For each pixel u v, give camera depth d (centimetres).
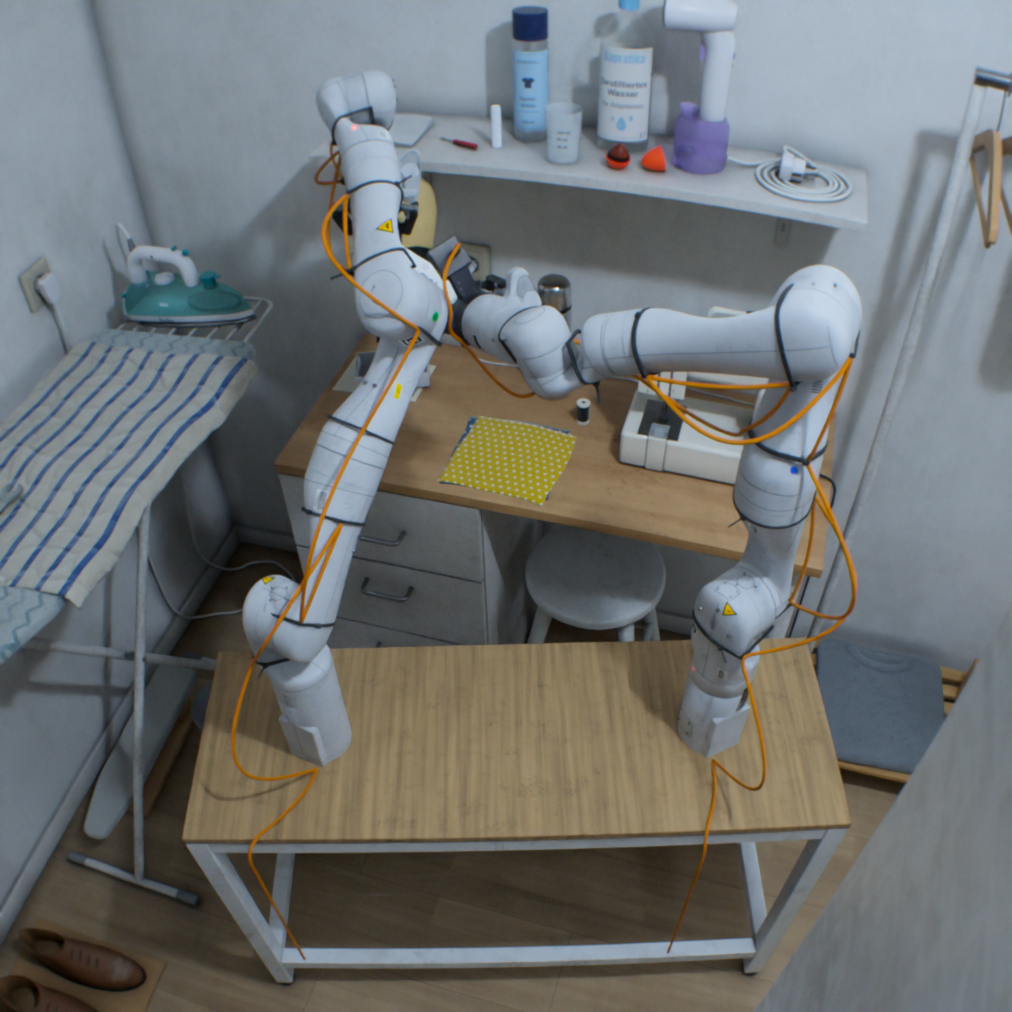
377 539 173.6
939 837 26.6
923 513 187.0
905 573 201.2
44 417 157.4
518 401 178.9
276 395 218.1
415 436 173.4
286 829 135.0
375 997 185.1
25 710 189.2
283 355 207.6
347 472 112.4
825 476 162.2
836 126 132.8
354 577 190.3
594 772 139.1
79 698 207.6
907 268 147.7
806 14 120.2
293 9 142.0
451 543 173.5
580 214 160.3
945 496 181.7
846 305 82.9
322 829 134.8
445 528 170.8
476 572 177.7
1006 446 167.5
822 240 149.4
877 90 125.8
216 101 160.2
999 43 112.6
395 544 173.0
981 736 24.8
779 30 123.6
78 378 164.3
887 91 125.3
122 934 194.1
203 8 145.0
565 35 134.7
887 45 119.6
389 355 114.9
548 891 198.1
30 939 187.6
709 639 121.2
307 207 174.8
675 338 91.6
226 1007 184.2
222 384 159.4
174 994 185.9
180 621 242.4
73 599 130.9
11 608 129.5
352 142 108.5
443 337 191.2
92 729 215.2
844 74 125.7
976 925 21.6
